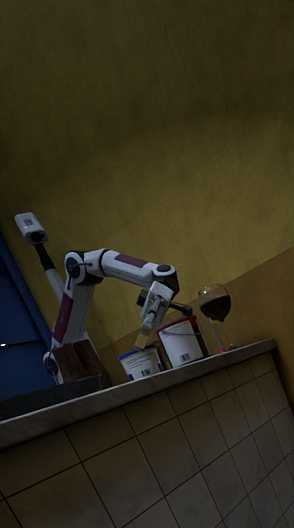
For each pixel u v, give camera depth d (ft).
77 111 4.724
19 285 6.013
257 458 4.182
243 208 4.401
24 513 2.089
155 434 2.995
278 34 3.672
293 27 3.609
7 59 4.819
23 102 4.956
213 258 4.765
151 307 3.430
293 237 4.311
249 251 4.560
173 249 4.925
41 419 2.159
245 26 3.748
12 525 2.028
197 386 3.538
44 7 4.409
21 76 4.833
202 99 4.137
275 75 3.804
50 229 5.546
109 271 4.080
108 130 4.664
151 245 5.024
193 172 4.464
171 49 4.071
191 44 3.982
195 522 3.192
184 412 3.324
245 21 3.733
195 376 3.384
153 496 2.866
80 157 4.940
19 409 2.605
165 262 5.038
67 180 5.138
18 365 5.906
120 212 5.016
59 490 2.275
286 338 4.793
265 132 4.025
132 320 5.596
